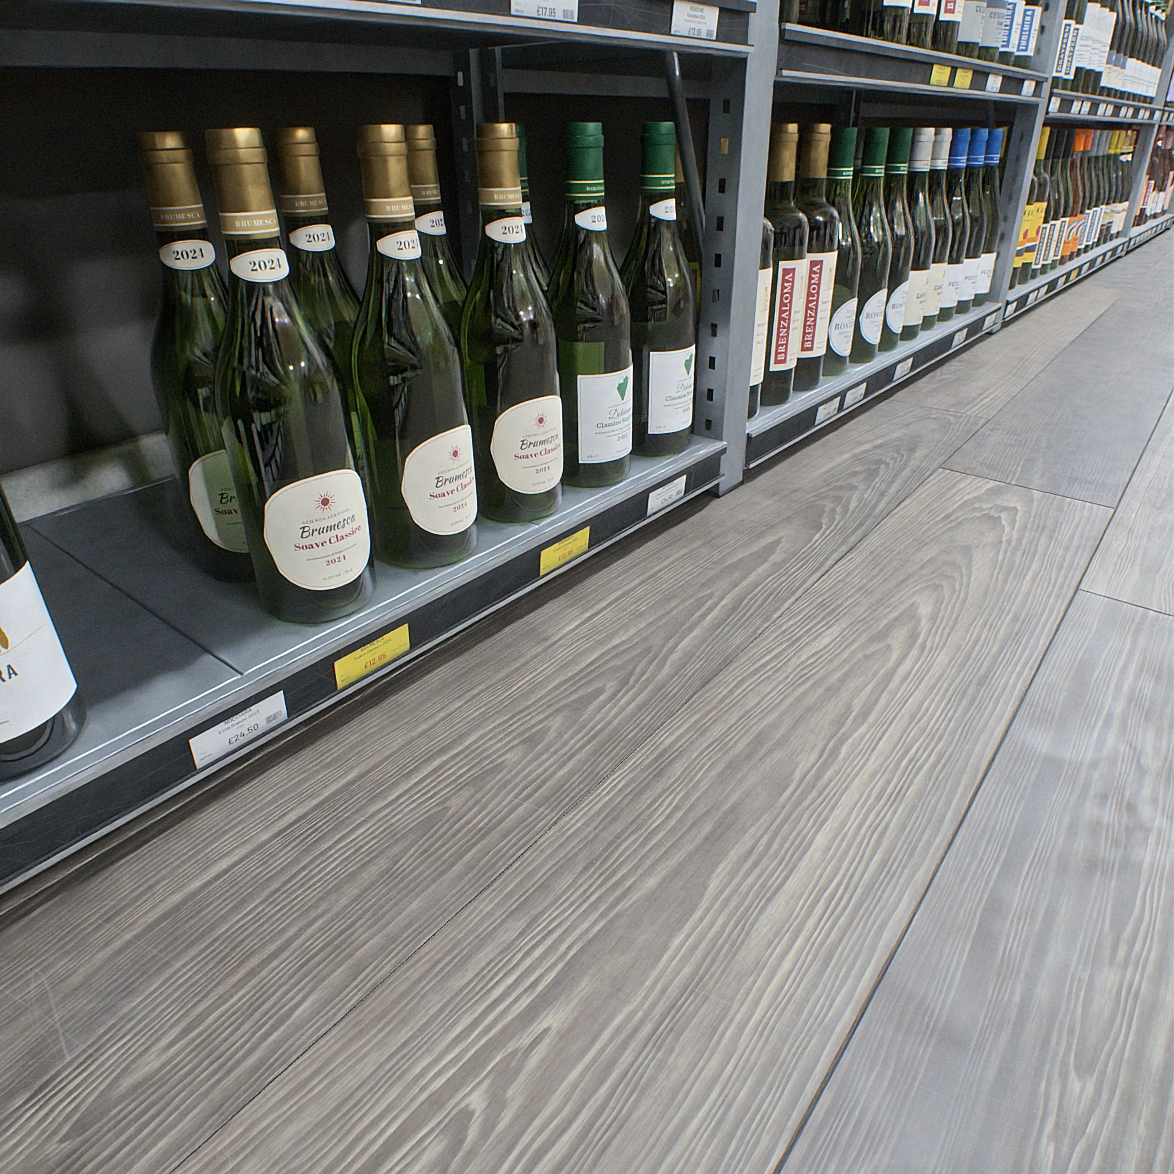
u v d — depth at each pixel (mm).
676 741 546
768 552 783
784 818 485
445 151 967
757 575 744
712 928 419
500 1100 344
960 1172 316
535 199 1102
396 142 504
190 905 432
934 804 493
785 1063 357
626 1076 353
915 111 1864
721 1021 374
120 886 443
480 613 636
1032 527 826
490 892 440
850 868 451
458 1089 348
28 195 662
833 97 1553
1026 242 1676
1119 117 1880
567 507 719
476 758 534
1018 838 468
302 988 390
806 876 447
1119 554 774
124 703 480
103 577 618
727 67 948
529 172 1079
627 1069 355
